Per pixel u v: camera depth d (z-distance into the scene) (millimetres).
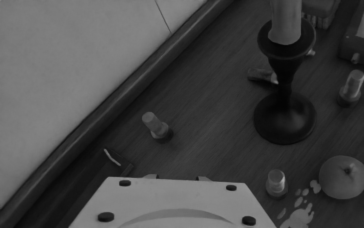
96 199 129
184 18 523
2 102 355
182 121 480
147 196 138
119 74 482
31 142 424
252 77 473
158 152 464
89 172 452
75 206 434
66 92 425
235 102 476
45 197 469
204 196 145
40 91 391
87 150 491
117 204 126
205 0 538
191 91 501
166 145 466
